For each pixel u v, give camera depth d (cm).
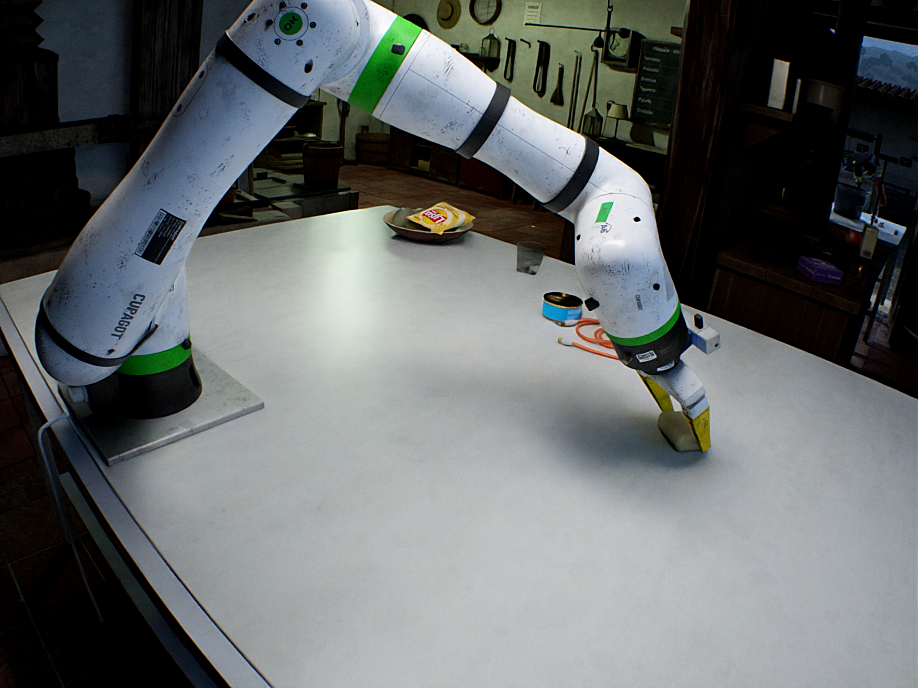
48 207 252.3
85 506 141.0
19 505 165.0
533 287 149.4
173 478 72.9
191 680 103.1
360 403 94.4
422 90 67.6
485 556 67.8
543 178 75.0
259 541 65.6
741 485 83.6
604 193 74.3
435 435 88.7
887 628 57.9
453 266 157.6
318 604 58.7
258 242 161.9
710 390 109.7
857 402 111.1
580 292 149.8
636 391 106.7
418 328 121.3
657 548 70.9
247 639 53.3
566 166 73.9
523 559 67.8
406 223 173.1
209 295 126.4
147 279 57.5
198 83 50.5
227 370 98.9
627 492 80.6
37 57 226.5
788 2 182.8
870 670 52.6
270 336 111.8
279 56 49.1
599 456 87.7
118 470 72.3
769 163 217.7
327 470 78.8
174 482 72.2
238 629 54.1
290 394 94.5
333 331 116.3
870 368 337.1
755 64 177.2
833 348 168.6
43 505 167.6
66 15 271.8
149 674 124.2
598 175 74.8
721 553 70.4
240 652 52.1
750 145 180.4
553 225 549.7
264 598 58.3
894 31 378.0
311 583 61.2
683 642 57.6
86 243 55.0
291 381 98.1
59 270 57.4
